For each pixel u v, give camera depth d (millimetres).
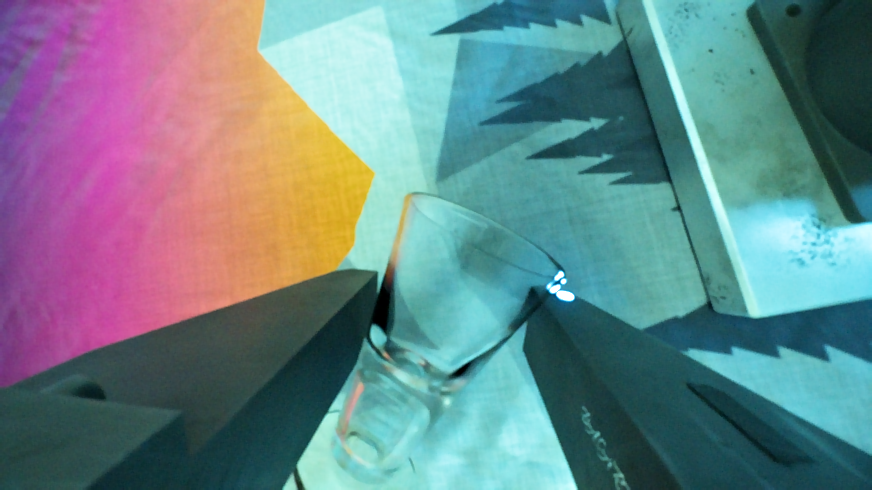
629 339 65
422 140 129
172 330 53
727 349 105
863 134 86
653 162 116
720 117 99
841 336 101
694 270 109
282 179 135
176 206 140
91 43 159
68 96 156
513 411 111
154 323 134
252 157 138
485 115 127
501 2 132
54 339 139
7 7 170
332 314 64
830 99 88
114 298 138
